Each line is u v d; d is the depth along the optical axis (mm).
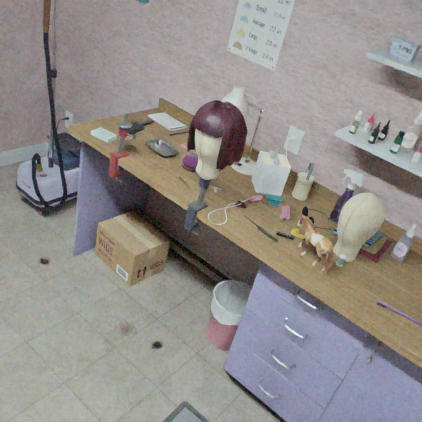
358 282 1736
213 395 2205
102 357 2238
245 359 2112
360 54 1936
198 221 2854
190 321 2568
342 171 2150
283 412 2063
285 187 2254
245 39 2254
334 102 2071
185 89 2592
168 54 2590
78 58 3091
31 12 3031
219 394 2217
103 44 2897
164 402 2113
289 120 2241
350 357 1740
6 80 3131
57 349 2217
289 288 1821
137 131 2379
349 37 1942
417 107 1860
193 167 2152
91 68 3040
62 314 2400
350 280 1735
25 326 2284
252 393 2253
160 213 3055
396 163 1785
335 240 1950
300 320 1837
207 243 2864
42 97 3425
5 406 1927
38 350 2188
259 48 2221
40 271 2620
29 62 3199
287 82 2186
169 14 2499
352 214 1704
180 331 2490
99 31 2883
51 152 2962
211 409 2140
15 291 2456
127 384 2147
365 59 1929
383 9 1827
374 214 1689
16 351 2156
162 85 2691
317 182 2246
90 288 2600
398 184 2005
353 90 2001
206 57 2434
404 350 1498
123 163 2102
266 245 1799
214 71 2429
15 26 2993
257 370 2085
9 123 3315
